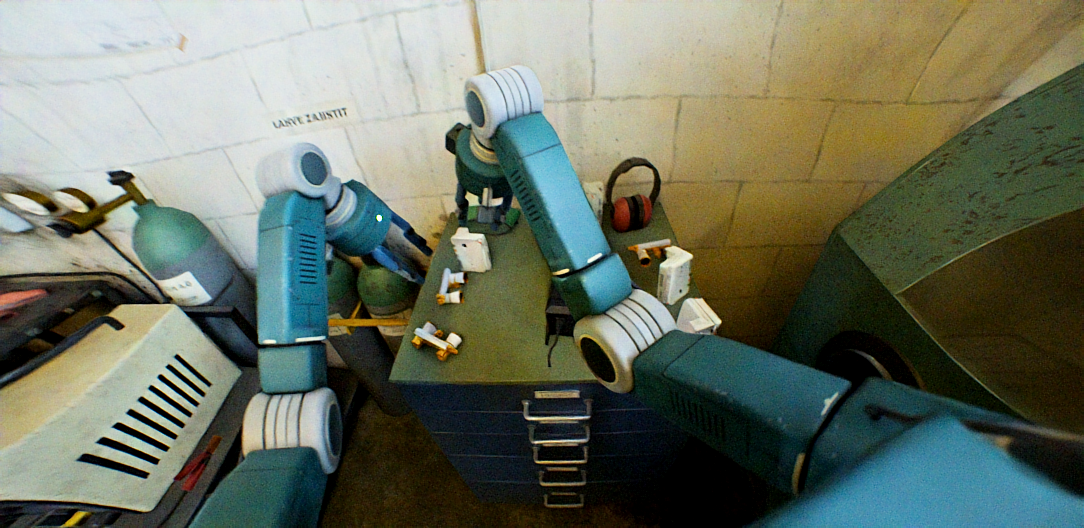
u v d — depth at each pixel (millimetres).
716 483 1246
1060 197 289
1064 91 321
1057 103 320
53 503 611
